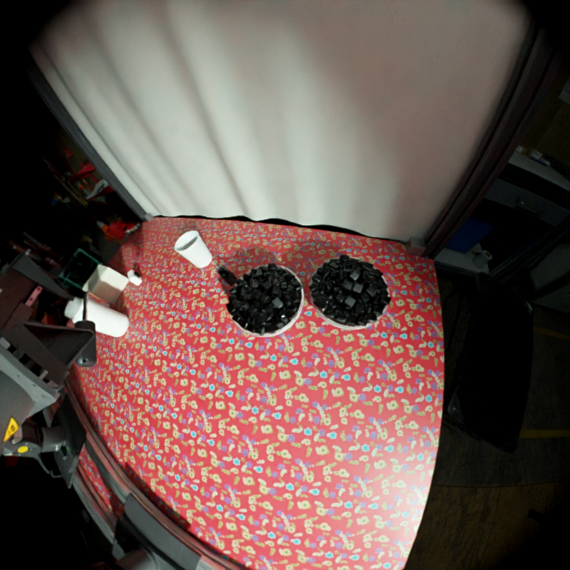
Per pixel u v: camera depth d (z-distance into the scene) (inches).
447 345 26.40
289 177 14.78
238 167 15.08
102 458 6.68
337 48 5.82
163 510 5.61
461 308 28.65
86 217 112.18
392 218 14.55
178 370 11.97
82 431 7.41
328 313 10.63
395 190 12.08
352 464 7.45
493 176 6.60
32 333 2.76
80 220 101.19
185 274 17.86
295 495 6.70
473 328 21.50
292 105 9.26
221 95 9.39
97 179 45.97
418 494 5.49
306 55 6.47
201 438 9.01
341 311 10.77
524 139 18.16
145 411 10.04
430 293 12.86
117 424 9.20
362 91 7.55
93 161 15.34
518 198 14.34
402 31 3.80
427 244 13.79
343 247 16.91
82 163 38.28
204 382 11.33
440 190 10.79
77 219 98.33
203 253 16.81
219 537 4.88
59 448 5.49
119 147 14.57
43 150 26.99
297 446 8.50
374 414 8.96
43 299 21.77
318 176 14.26
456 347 23.67
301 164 13.29
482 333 20.66
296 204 17.34
